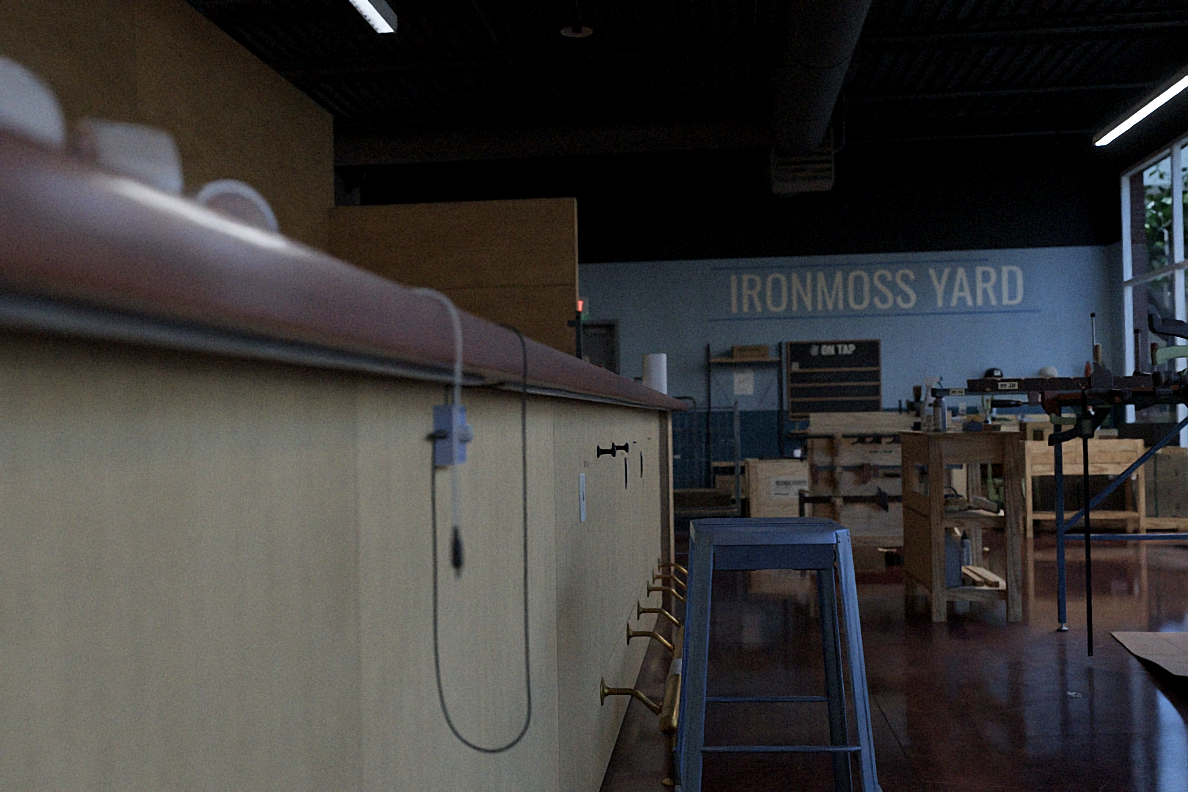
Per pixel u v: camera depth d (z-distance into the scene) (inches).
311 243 283.33
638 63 388.40
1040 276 465.64
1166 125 401.05
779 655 180.07
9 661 21.13
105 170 16.91
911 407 455.16
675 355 483.40
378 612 43.49
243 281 21.72
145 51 202.90
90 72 184.94
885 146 473.78
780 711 145.75
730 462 467.05
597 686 115.23
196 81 222.53
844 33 249.88
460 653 56.66
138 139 27.63
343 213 294.94
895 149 473.27
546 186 490.99
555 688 87.38
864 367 473.25
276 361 34.04
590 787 107.88
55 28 175.39
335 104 435.49
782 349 477.97
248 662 31.64
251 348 25.33
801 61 272.25
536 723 78.50
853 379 473.74
